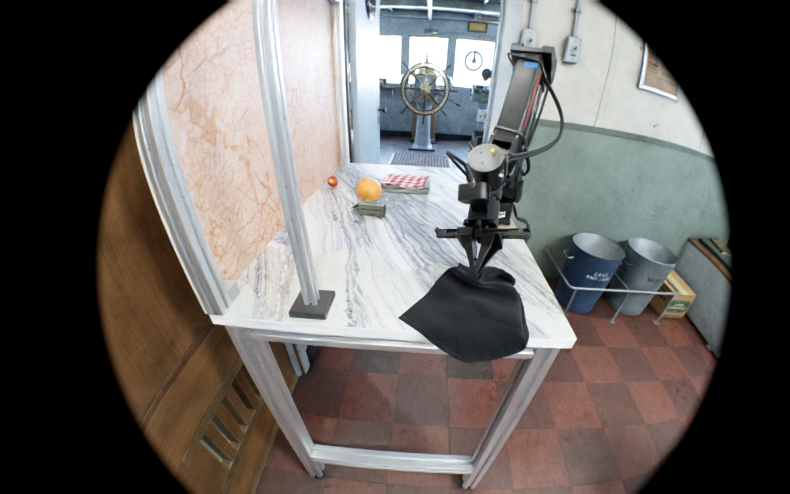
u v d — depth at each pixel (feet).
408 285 1.682
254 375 1.760
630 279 5.124
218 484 2.209
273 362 1.829
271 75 0.861
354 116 5.018
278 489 2.830
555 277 6.295
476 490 2.956
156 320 1.668
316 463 2.748
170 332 1.796
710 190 4.800
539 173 4.997
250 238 1.772
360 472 3.076
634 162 4.721
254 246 1.826
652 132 4.380
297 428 2.253
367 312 1.480
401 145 17.319
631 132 4.433
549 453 3.295
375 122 6.710
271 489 2.818
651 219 5.324
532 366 1.566
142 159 0.925
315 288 1.438
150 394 1.573
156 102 0.858
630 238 5.609
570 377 4.244
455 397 3.942
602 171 4.876
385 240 2.114
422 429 3.547
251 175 1.722
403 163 13.749
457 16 15.512
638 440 3.341
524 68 1.673
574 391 4.036
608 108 4.262
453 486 2.991
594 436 3.450
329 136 3.167
